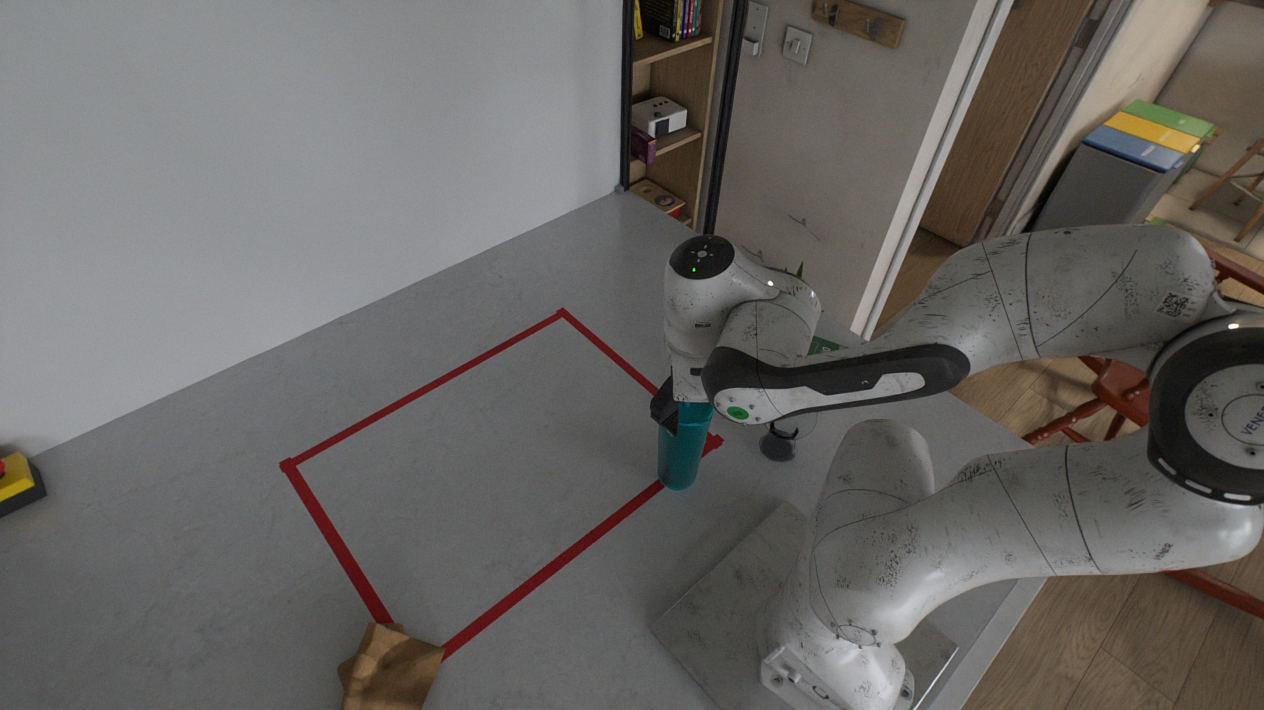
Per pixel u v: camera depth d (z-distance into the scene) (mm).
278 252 1196
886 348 566
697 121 2222
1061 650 1802
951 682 901
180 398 1201
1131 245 479
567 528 1042
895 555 585
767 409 643
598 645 916
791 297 684
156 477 1083
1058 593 1917
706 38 1987
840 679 802
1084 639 1826
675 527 1050
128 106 924
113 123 924
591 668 895
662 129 2164
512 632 925
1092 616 1873
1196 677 1765
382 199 1281
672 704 866
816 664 811
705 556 1016
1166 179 2838
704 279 665
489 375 1267
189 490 1068
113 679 867
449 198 1389
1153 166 2658
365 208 1266
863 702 799
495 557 1003
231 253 1138
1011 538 544
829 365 591
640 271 1509
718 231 2473
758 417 655
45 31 825
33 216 921
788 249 2241
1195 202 3399
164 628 914
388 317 1372
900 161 1769
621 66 1514
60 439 1118
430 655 888
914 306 568
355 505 1058
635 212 1679
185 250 1084
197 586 957
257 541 1009
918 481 662
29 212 915
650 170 2543
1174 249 466
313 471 1101
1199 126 2910
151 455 1113
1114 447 521
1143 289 469
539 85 1385
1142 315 475
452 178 1366
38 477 1062
